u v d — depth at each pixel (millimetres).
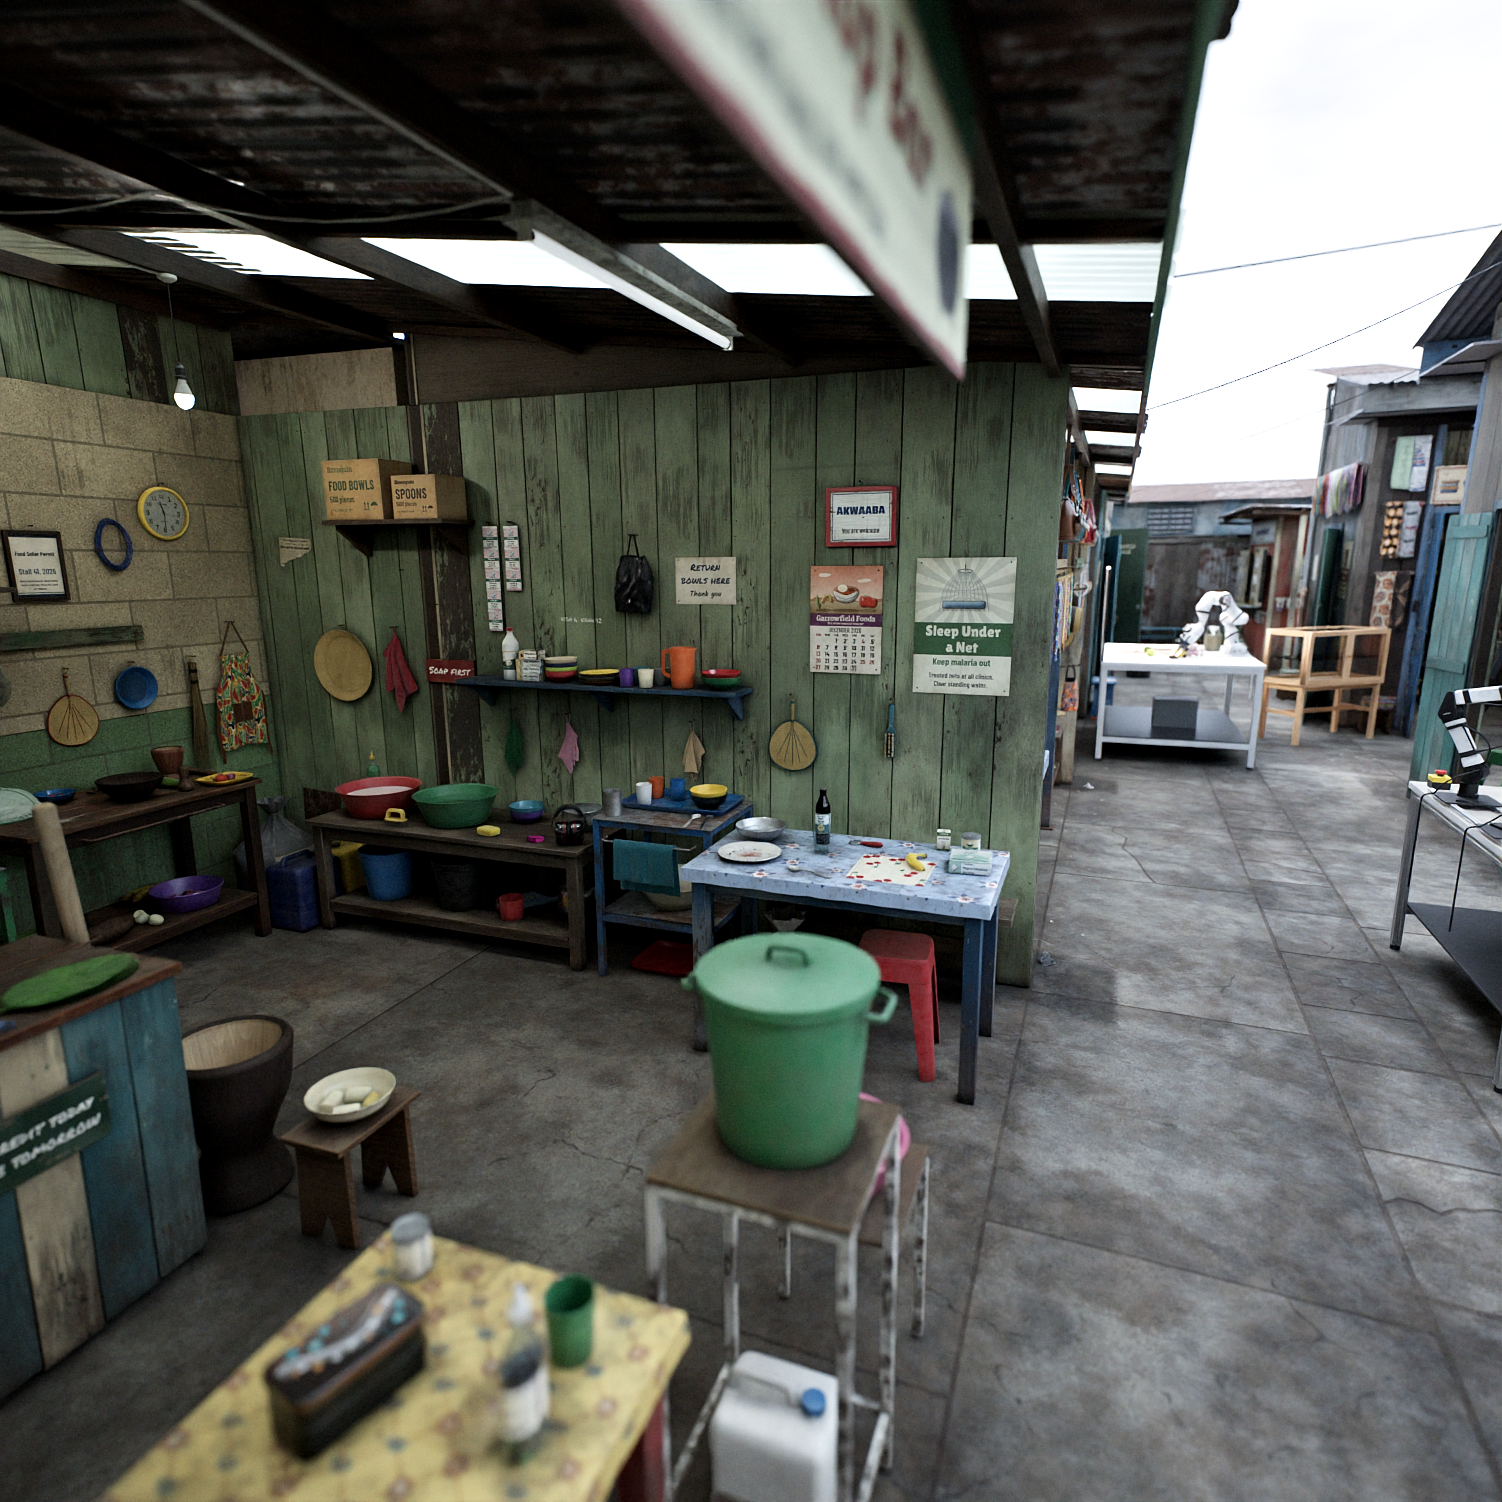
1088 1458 1994
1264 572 16713
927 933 4009
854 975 1632
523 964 4370
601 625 4493
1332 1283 2468
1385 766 8346
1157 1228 2655
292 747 5366
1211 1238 2619
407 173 2381
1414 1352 2265
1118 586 15706
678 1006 3949
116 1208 2333
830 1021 1545
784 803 4334
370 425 4738
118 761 4562
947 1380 2172
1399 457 9493
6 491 4048
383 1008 3957
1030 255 2297
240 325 4964
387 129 2113
